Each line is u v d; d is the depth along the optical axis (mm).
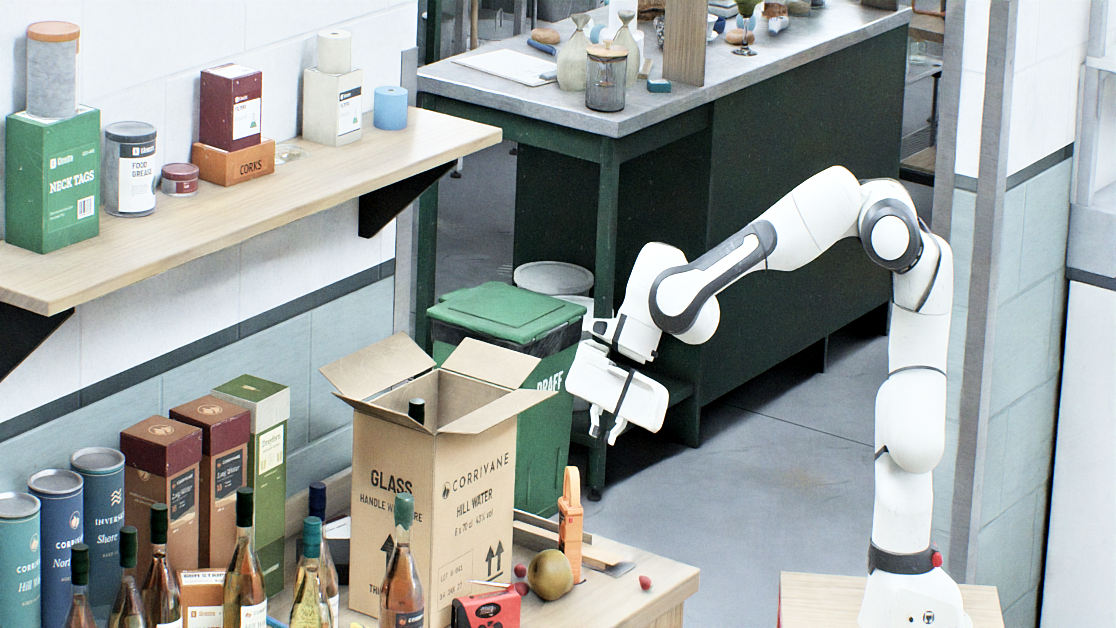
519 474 8073
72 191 4966
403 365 5574
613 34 8571
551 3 11966
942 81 6774
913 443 5537
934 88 11341
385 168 5495
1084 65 7063
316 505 5119
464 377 5596
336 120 5587
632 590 5654
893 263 5493
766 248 5512
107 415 5311
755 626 7690
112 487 5090
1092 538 7264
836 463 8758
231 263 5552
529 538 5799
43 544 4991
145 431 5226
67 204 4961
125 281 4883
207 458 5294
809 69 9036
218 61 5421
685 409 8795
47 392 5159
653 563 5775
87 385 5250
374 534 5436
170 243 5027
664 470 8634
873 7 9536
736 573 7992
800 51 8960
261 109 5374
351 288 5895
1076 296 7178
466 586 5491
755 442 8875
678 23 8498
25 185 4928
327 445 5910
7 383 5065
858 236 5587
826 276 9359
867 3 9553
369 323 5967
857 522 8358
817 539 8233
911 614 5677
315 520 4986
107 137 5128
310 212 5292
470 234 10542
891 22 9463
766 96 8827
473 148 5706
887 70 9502
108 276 4853
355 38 5772
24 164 4922
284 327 5726
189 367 5493
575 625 5497
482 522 5503
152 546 5232
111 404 5315
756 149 8826
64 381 5194
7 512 4891
